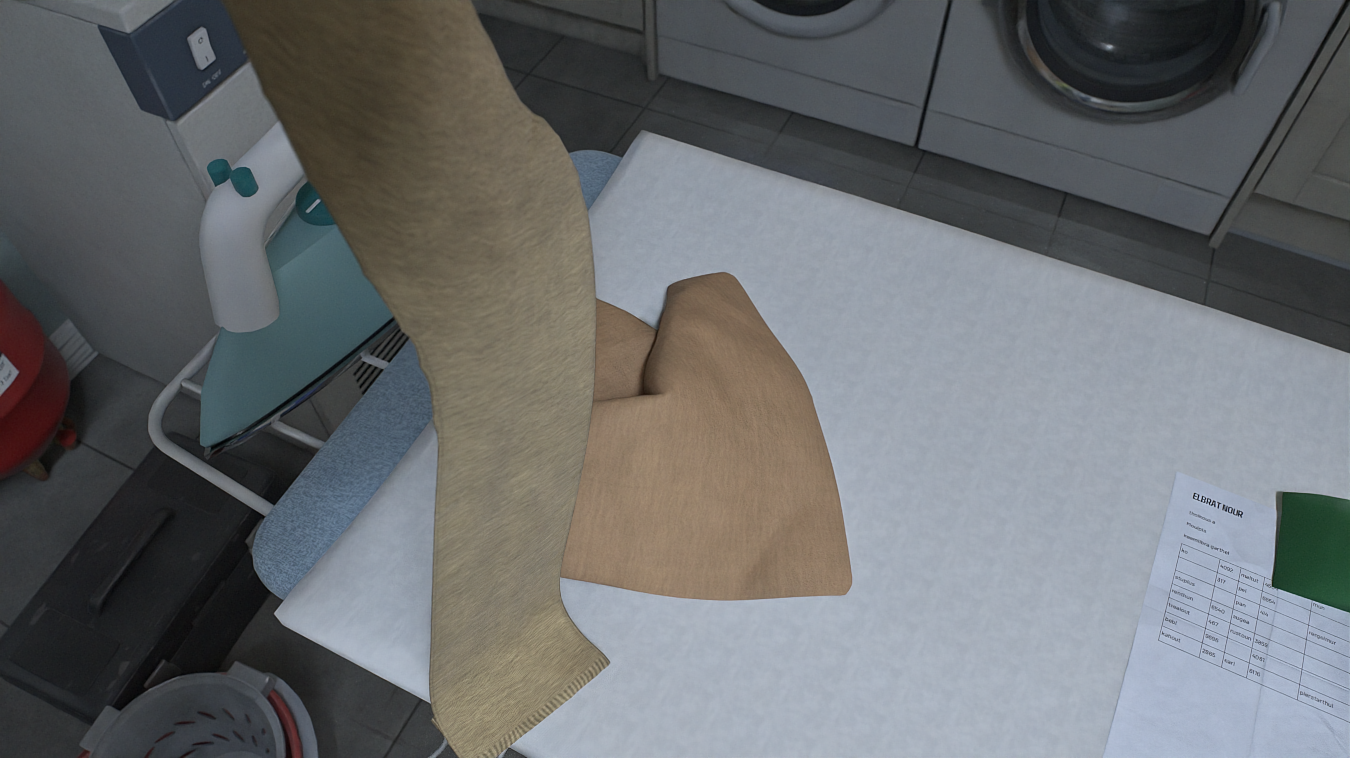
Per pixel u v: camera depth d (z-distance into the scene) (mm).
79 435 1613
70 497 1540
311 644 1390
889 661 467
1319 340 1704
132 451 1592
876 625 478
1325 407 548
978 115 1874
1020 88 1790
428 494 525
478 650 430
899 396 561
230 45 1006
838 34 1879
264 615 1417
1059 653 468
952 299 603
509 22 2318
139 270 1315
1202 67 1579
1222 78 1556
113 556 1278
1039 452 537
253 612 1409
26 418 1300
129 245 1266
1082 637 472
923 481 527
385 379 575
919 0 1749
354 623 471
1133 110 1672
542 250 315
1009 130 1868
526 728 435
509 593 424
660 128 2070
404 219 241
